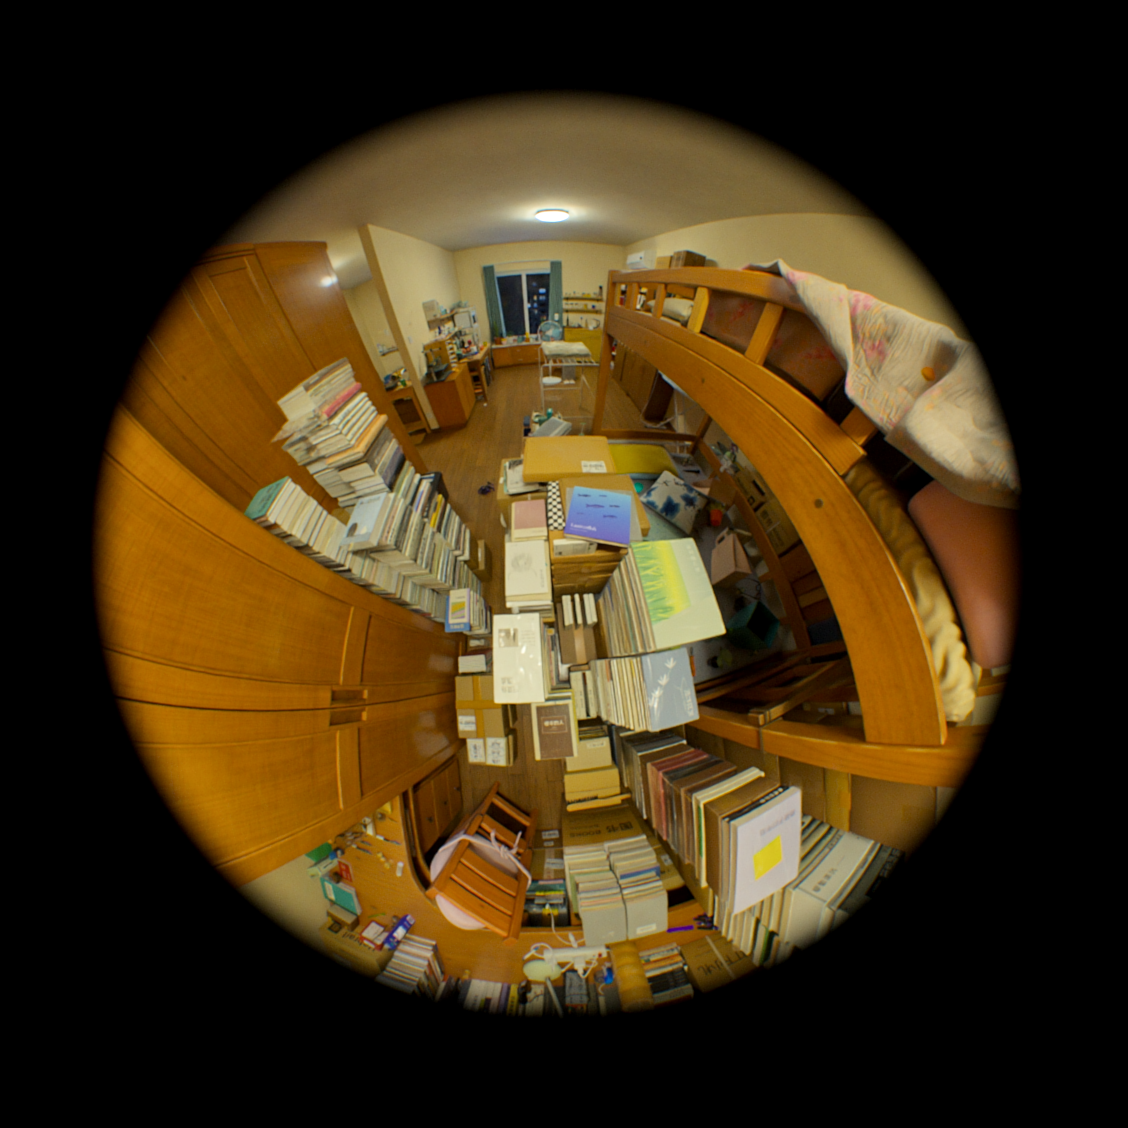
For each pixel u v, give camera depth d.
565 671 1.376
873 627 0.146
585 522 0.673
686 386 0.535
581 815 0.732
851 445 0.164
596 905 0.236
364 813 0.288
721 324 0.369
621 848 0.471
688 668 0.528
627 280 0.622
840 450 0.184
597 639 1.066
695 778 0.362
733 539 1.197
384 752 0.479
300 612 0.344
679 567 0.501
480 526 1.944
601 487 0.791
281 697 0.235
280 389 0.489
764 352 0.261
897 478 0.134
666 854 0.522
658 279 0.447
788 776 0.292
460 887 0.267
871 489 0.160
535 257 2.320
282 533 0.388
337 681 0.407
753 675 0.861
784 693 0.600
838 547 0.212
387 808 0.421
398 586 0.923
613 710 0.676
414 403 2.350
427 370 2.214
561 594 1.161
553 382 3.508
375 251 0.713
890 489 0.148
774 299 0.176
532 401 3.142
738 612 1.084
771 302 0.187
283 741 0.201
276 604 0.283
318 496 0.838
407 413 2.535
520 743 1.144
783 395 0.257
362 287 1.980
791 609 1.021
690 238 0.986
